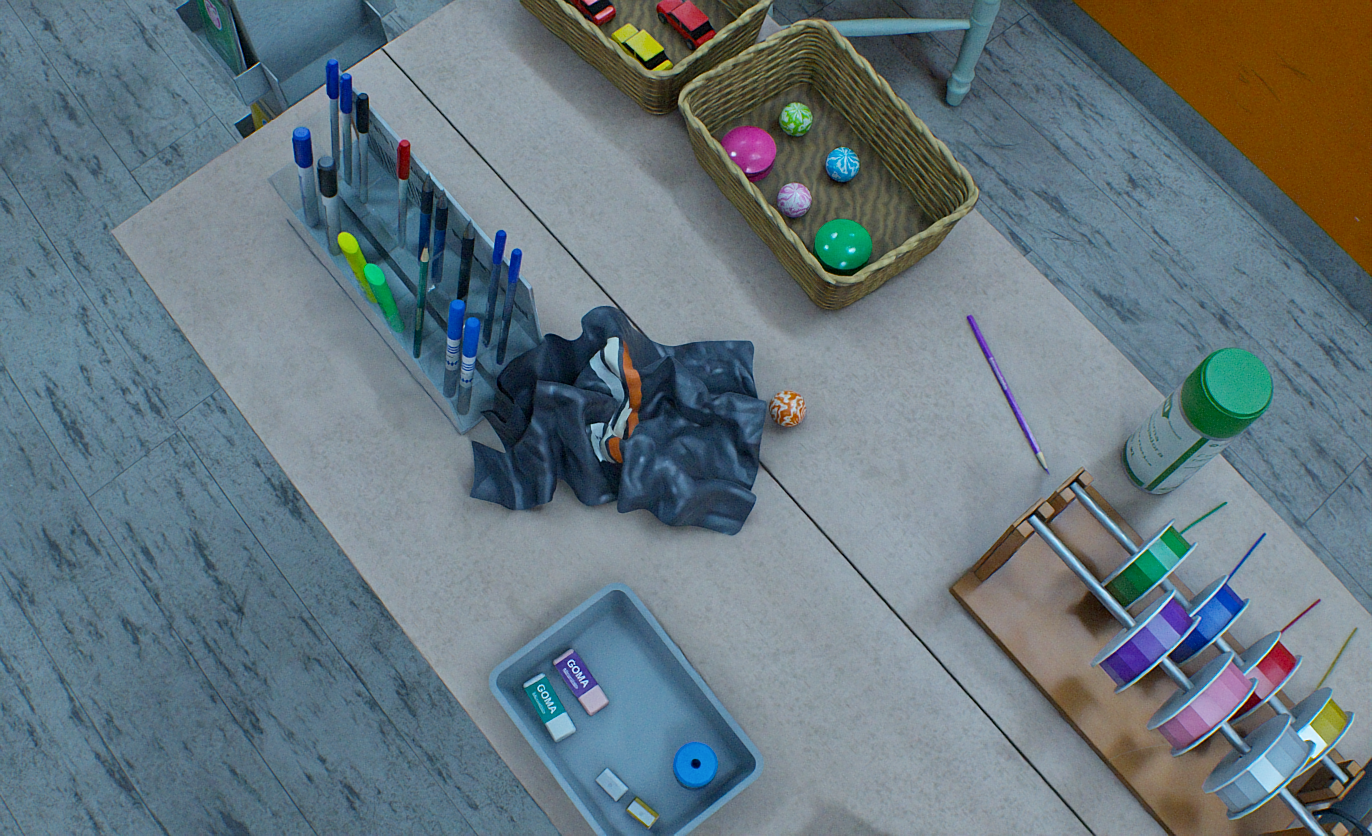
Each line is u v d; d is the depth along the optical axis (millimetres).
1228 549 1149
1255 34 1966
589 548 1154
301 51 1594
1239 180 2232
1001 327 1228
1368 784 1097
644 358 1201
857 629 1126
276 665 1968
